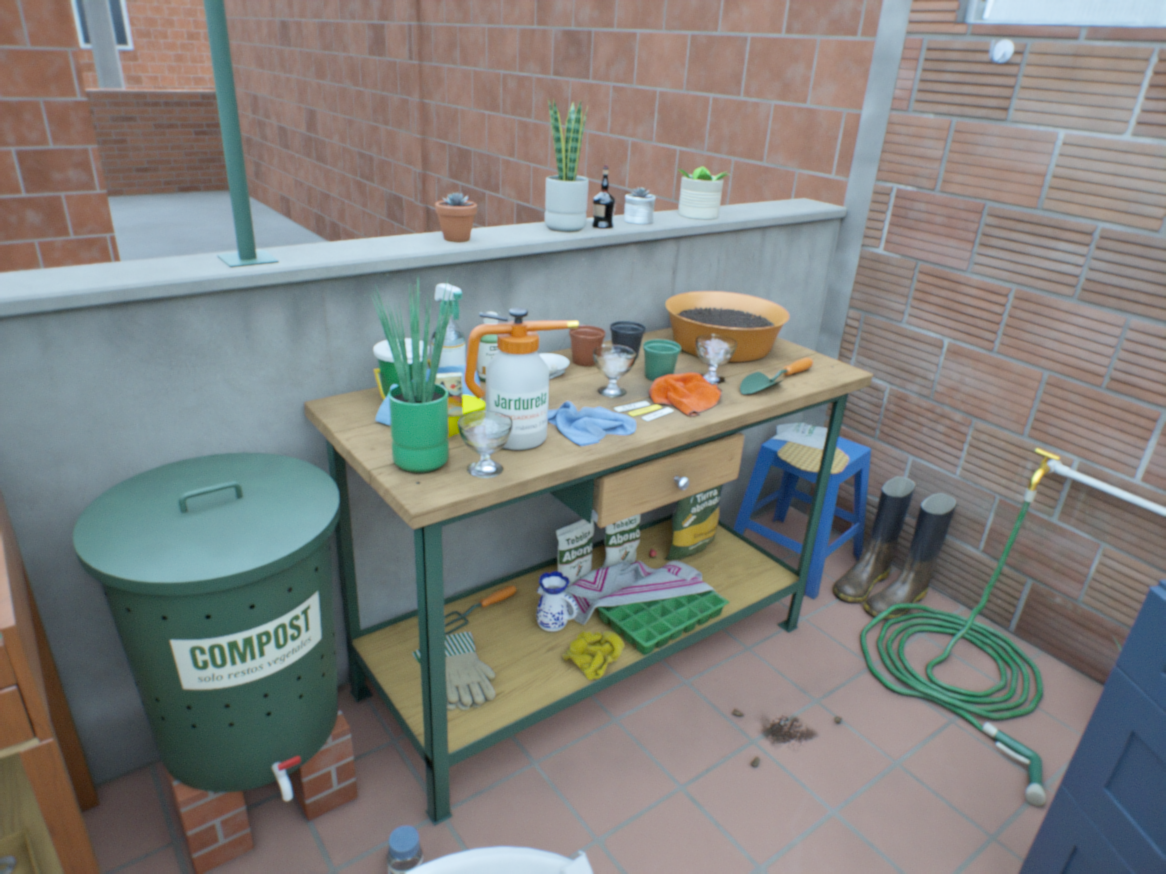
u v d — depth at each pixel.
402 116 5.227
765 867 1.785
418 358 1.463
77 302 1.457
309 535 1.449
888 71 2.477
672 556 2.509
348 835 1.801
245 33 7.422
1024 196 2.239
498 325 1.556
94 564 1.340
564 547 2.296
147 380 1.603
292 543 1.422
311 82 6.374
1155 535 2.163
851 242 2.721
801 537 3.018
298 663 1.547
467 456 1.600
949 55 2.315
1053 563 2.407
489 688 1.952
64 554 1.639
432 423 1.478
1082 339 2.202
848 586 2.662
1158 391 2.080
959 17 2.291
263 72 7.260
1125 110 1.999
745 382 1.998
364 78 5.563
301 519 1.489
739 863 1.789
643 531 2.664
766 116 2.898
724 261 2.472
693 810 1.908
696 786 1.971
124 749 1.895
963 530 2.625
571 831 1.840
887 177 2.559
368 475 1.537
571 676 2.036
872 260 2.674
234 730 1.521
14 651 1.062
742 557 2.557
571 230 2.105
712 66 3.047
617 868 1.764
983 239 2.357
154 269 1.597
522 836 1.821
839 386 2.063
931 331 2.562
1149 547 2.182
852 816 1.916
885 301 2.667
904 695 2.291
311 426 1.858
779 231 2.569
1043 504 2.395
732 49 2.953
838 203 2.739
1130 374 2.127
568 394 1.907
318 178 6.735
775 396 1.964
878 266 2.658
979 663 2.432
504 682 2.005
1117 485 2.212
